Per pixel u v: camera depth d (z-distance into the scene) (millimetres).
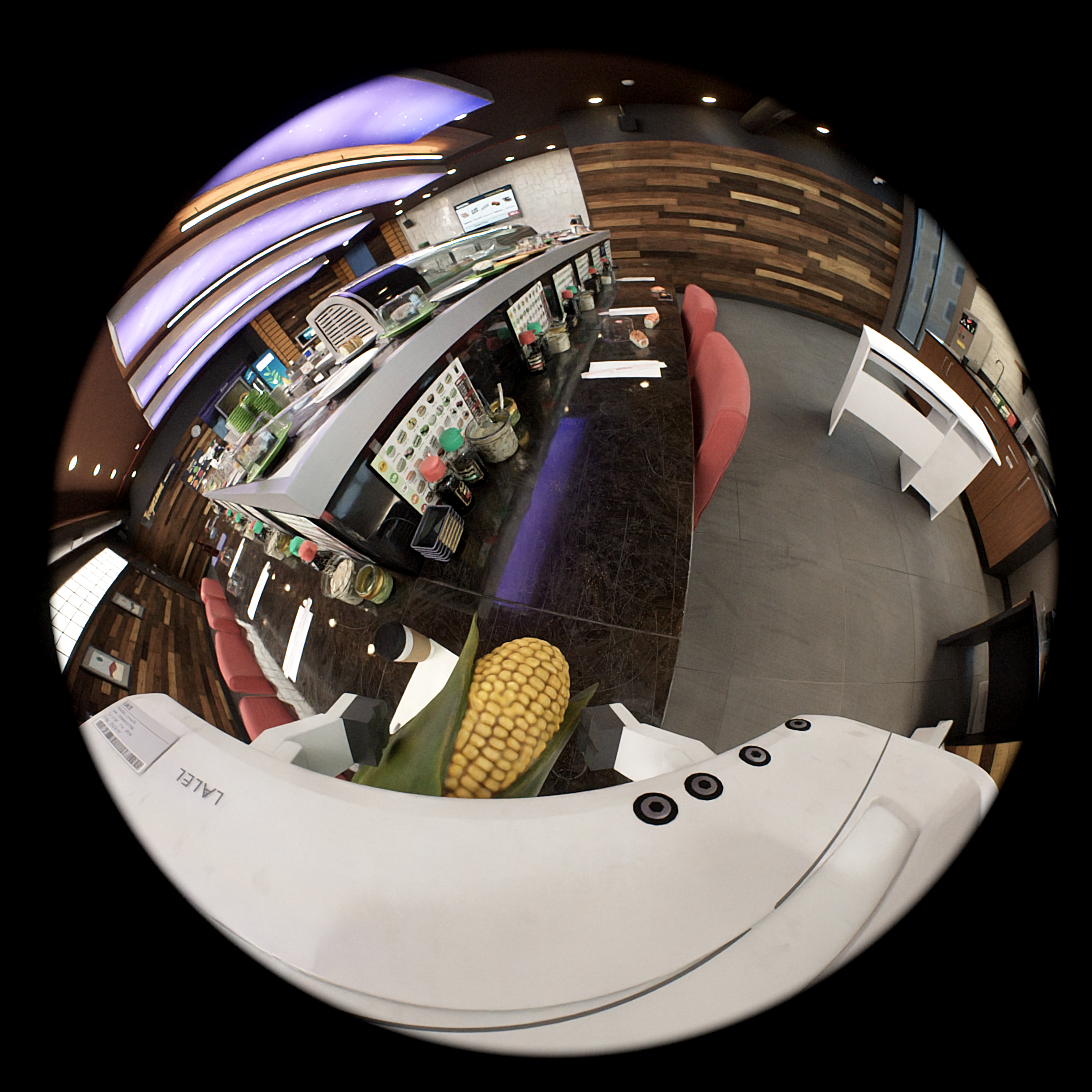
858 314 1399
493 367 671
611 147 842
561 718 88
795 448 1246
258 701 463
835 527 1000
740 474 1269
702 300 707
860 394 830
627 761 72
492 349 644
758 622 961
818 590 920
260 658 598
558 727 85
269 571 779
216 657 1864
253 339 2849
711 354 576
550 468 592
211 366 2235
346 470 351
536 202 2684
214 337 1264
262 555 862
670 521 473
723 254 1847
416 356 413
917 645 576
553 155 1584
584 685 392
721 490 1258
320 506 320
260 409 1034
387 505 464
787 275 1642
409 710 430
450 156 1008
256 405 989
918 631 598
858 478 1046
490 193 2435
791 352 1662
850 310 1446
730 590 1051
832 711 683
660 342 755
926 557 695
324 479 318
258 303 1691
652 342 763
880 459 1029
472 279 530
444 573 541
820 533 1016
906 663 580
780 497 1155
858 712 621
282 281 1827
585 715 85
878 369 1355
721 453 509
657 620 408
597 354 782
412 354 403
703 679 934
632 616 421
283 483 279
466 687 81
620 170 1159
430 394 487
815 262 1214
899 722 477
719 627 1002
